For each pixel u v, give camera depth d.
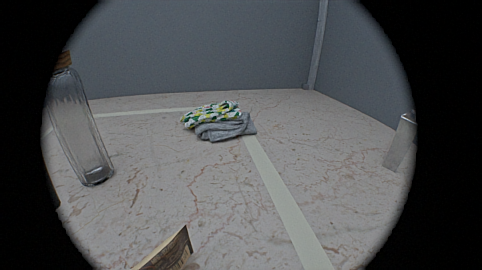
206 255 0.182
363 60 0.557
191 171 0.310
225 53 0.754
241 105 0.642
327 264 0.167
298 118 0.534
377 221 0.207
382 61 0.477
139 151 0.366
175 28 0.667
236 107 0.498
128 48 0.671
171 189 0.271
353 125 0.493
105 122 0.505
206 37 0.707
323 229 0.207
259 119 0.524
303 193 0.264
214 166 0.323
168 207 0.240
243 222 0.221
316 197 0.256
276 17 0.705
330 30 0.697
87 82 0.702
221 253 0.184
